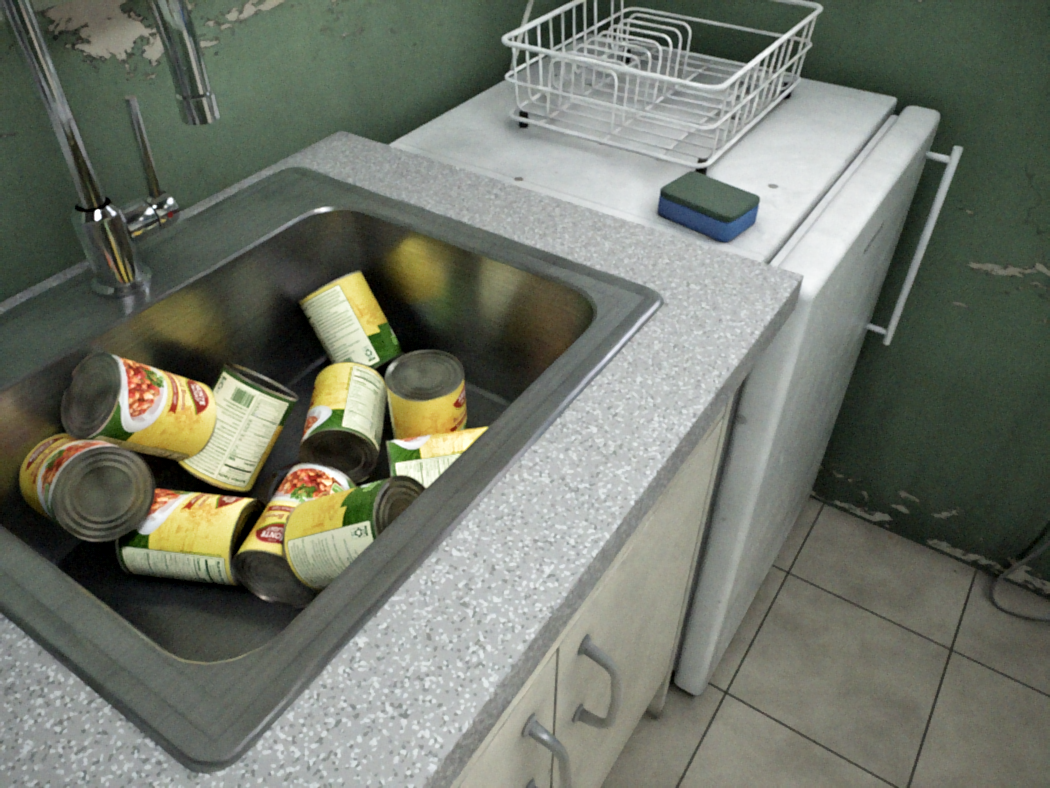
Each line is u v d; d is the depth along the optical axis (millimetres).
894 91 1207
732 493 1041
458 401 785
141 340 756
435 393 769
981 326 1329
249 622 699
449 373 792
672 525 899
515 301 822
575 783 981
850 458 1623
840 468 1650
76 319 734
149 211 757
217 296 812
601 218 869
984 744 1340
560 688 754
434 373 792
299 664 477
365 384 825
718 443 946
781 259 892
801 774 1305
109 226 722
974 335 1344
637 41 1294
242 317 847
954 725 1364
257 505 728
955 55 1138
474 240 832
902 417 1505
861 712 1382
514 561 536
